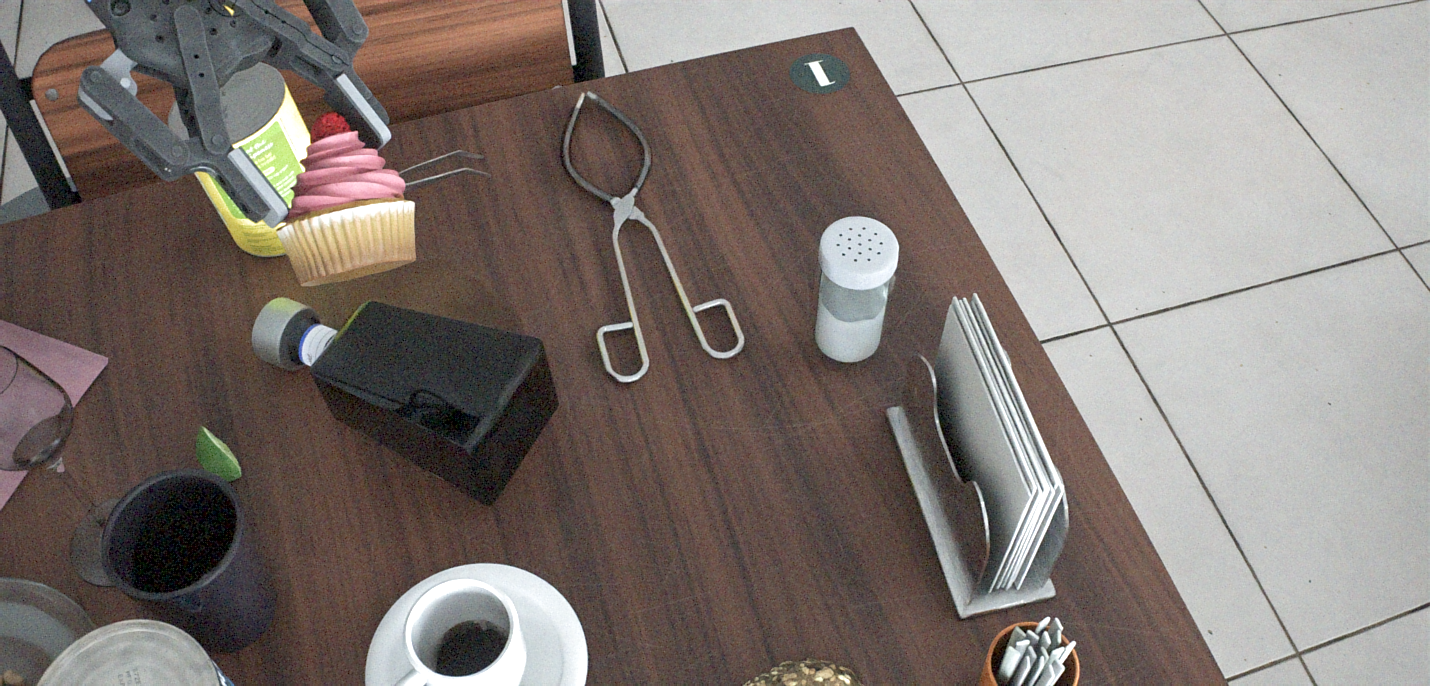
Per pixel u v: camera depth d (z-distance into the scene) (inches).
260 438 27.91
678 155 33.05
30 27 83.16
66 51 32.06
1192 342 66.20
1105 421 63.25
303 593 25.65
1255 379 64.74
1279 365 65.28
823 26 81.53
